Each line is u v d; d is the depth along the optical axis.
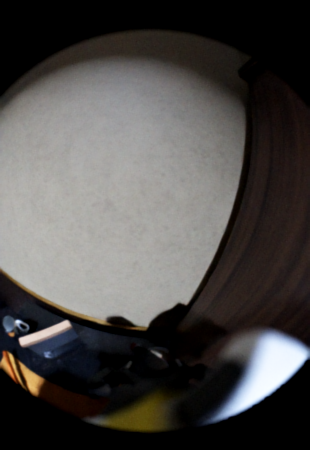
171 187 0.175
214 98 0.109
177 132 0.143
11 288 0.294
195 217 0.193
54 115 0.110
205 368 0.069
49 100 0.088
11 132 0.092
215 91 0.100
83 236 0.203
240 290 0.112
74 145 0.143
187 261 0.225
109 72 0.082
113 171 0.165
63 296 0.277
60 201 0.177
